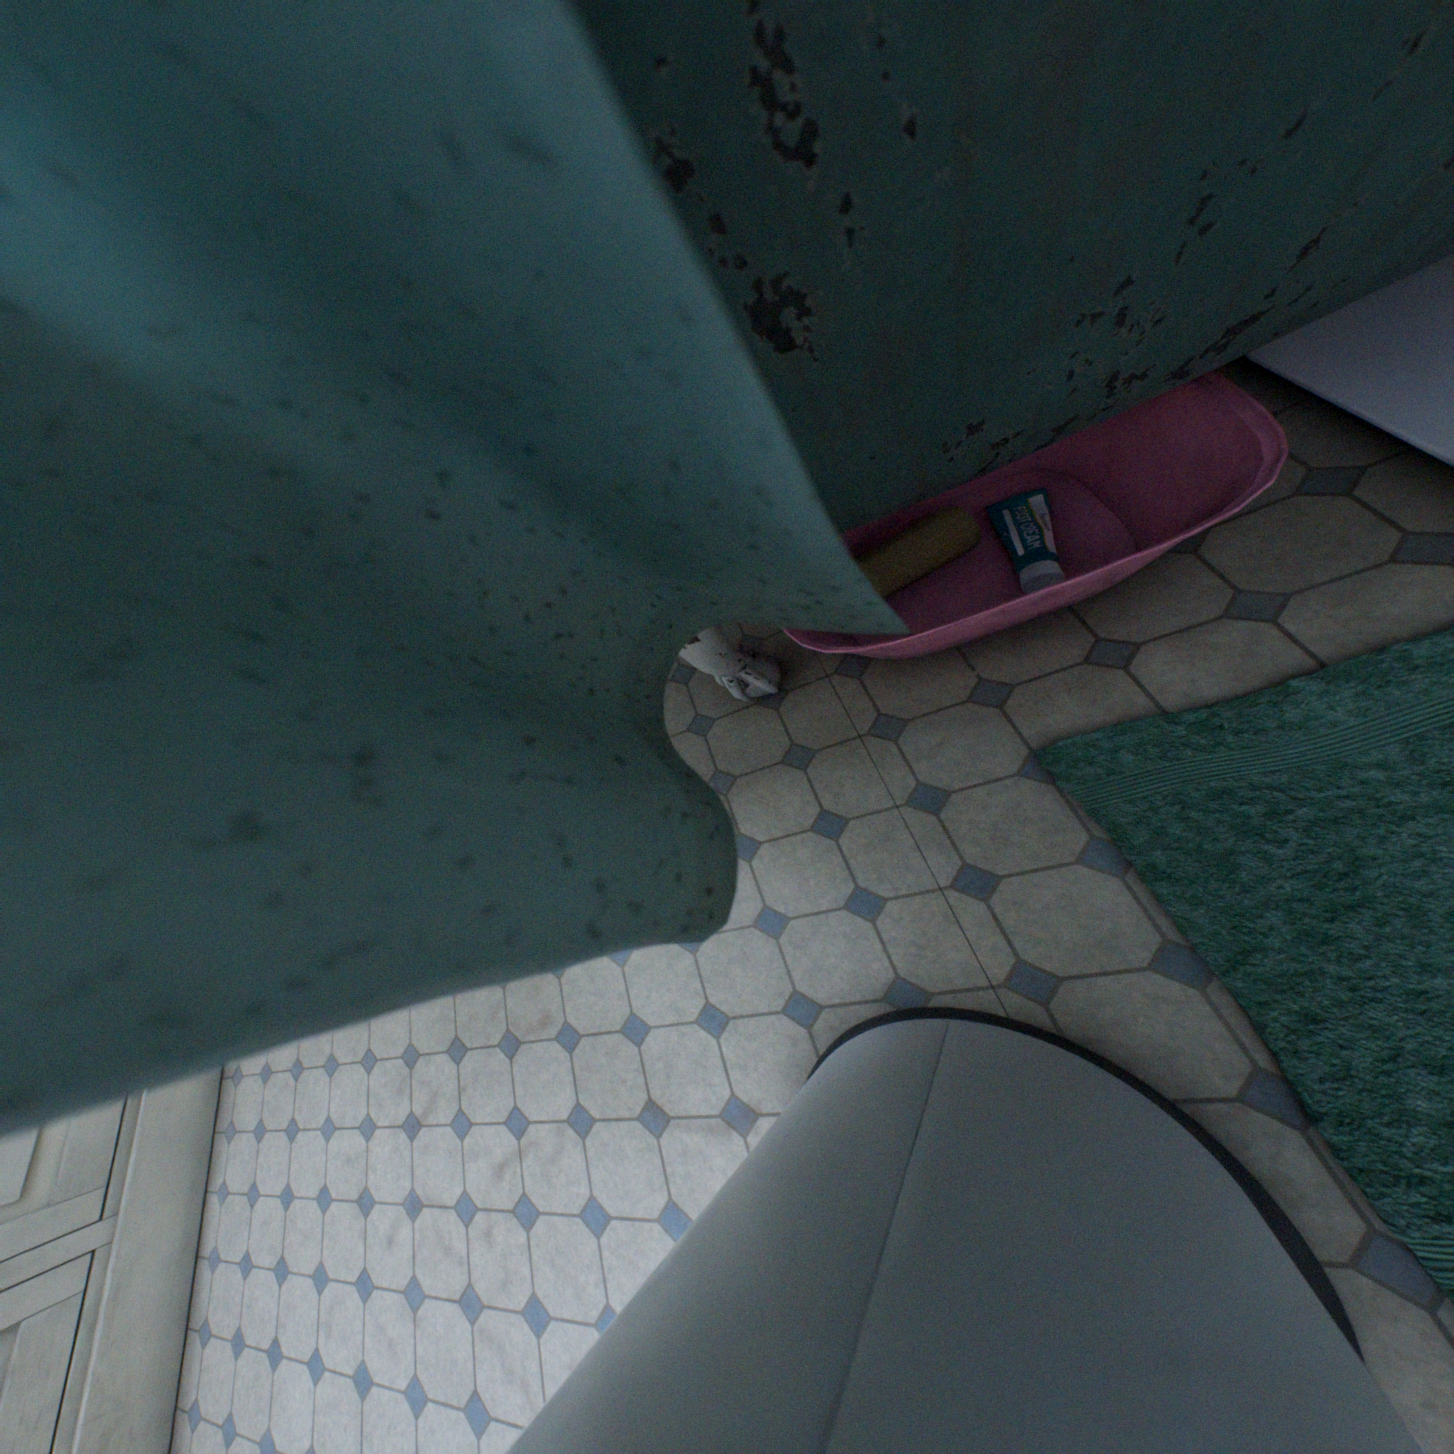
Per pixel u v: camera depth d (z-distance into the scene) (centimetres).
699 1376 13.5
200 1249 77.0
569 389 8.5
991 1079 28.9
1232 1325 16.2
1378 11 13.6
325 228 7.0
